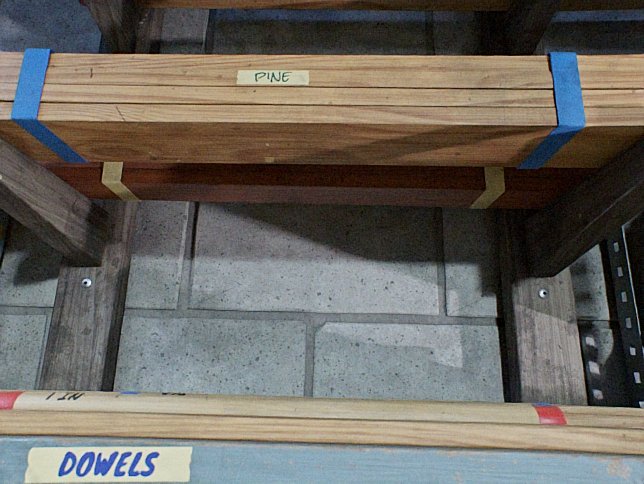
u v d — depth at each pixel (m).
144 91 0.423
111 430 0.309
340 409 0.351
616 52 0.794
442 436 0.305
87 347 0.629
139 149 0.471
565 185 0.558
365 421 0.309
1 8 0.836
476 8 0.746
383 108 0.413
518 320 0.630
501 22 0.760
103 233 0.661
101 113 0.419
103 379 0.620
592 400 0.644
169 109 0.418
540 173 0.562
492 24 0.760
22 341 0.676
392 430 0.307
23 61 0.432
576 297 0.682
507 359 0.659
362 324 0.677
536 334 0.625
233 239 0.714
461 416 0.348
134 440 0.301
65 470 0.295
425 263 0.700
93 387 0.614
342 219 0.721
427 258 0.702
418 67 0.427
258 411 0.351
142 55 0.438
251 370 0.661
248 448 0.297
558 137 0.424
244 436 0.307
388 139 0.437
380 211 0.723
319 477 0.292
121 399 0.357
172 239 0.715
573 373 0.610
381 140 0.440
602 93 0.413
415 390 0.650
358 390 0.651
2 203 0.493
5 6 0.837
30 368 0.666
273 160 0.489
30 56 0.434
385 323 0.678
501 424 0.308
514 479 0.290
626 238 0.692
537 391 0.605
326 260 0.703
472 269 0.696
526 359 0.616
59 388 0.615
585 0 0.728
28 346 0.674
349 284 0.693
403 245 0.708
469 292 0.686
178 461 0.296
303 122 0.412
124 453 0.297
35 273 0.704
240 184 0.560
